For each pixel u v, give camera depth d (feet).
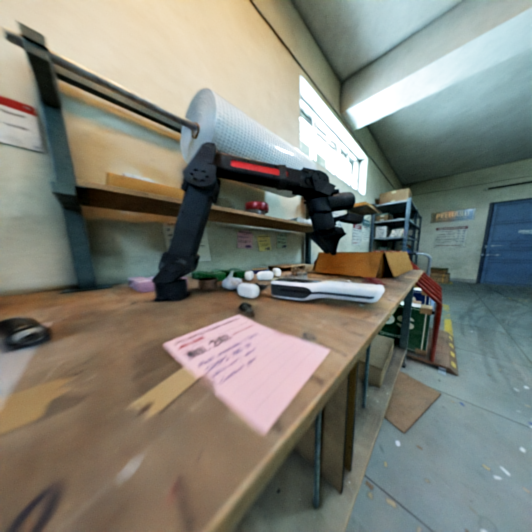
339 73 4.669
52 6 1.437
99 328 0.786
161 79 2.002
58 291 1.526
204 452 0.299
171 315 0.940
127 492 0.250
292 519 1.160
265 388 0.436
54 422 0.354
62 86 1.512
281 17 3.171
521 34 3.203
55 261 1.579
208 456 0.294
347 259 2.292
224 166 1.151
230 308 1.047
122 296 1.342
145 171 1.979
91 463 0.285
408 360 3.382
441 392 2.621
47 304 1.151
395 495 1.526
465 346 3.856
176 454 0.297
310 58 3.873
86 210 1.684
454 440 1.962
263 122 3.111
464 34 3.347
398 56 4.033
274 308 1.042
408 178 11.595
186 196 1.126
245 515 1.179
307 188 1.311
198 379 0.470
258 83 2.955
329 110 4.631
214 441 0.317
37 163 1.459
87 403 0.398
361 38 3.899
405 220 7.264
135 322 0.850
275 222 2.647
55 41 1.464
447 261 11.701
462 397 2.530
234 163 1.165
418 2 3.337
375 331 0.762
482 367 3.168
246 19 2.683
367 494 1.533
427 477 1.645
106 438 0.323
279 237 3.709
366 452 1.540
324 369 0.507
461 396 2.547
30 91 1.402
